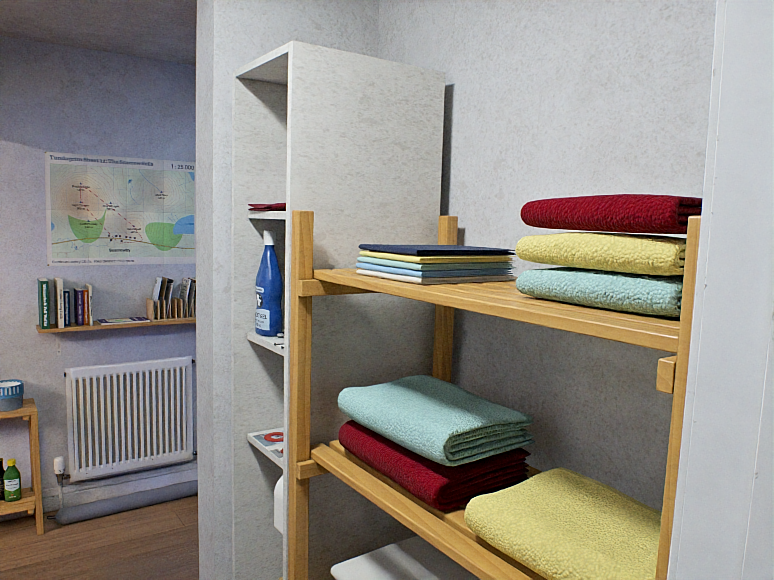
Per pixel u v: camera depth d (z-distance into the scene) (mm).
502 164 1358
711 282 449
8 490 2842
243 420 1587
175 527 2990
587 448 1197
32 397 3004
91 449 3121
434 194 1465
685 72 1004
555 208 818
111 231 3134
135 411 3229
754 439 427
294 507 1272
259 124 1525
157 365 3271
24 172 2881
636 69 1078
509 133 1337
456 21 1463
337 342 1354
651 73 1054
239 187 1513
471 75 1428
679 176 1021
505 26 1333
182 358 3351
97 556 2703
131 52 3035
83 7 2365
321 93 1265
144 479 3351
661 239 725
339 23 1664
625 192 1107
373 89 1336
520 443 1108
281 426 1653
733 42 427
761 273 419
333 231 1318
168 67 3206
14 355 2940
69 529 2923
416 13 1589
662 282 715
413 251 1019
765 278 417
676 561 485
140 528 2965
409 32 1617
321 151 1280
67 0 2287
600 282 771
